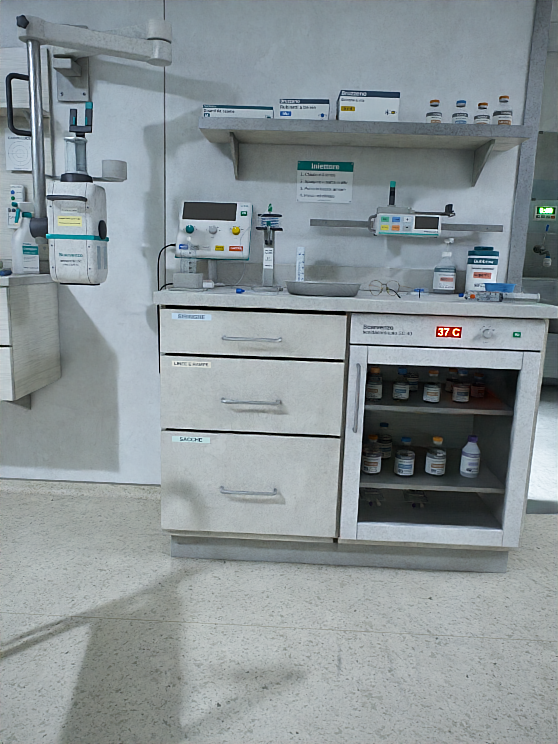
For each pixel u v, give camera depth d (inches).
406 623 64.68
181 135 85.52
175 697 52.65
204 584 71.03
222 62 83.45
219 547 76.71
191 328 68.58
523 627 64.68
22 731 48.34
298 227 87.40
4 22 83.46
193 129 85.30
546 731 50.22
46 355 87.18
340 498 73.19
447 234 86.84
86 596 67.70
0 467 96.33
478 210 86.04
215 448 71.27
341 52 82.65
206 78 83.93
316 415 70.04
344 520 72.44
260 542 76.37
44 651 58.13
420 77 82.91
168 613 65.01
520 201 85.33
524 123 83.32
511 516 71.58
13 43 83.95
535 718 51.64
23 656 57.31
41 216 71.55
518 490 70.92
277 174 86.07
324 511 72.31
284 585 71.41
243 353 68.92
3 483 96.72
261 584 71.46
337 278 87.76
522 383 68.43
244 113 77.71
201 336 68.72
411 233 80.61
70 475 96.16
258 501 72.37
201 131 78.15
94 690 53.16
